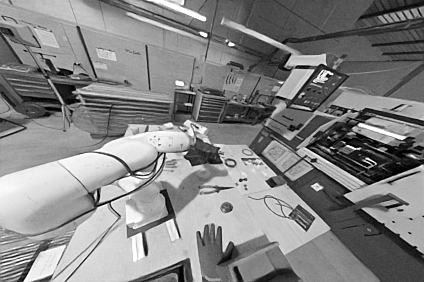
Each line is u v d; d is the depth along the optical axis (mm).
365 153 1206
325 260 1170
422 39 7671
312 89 1117
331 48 6543
